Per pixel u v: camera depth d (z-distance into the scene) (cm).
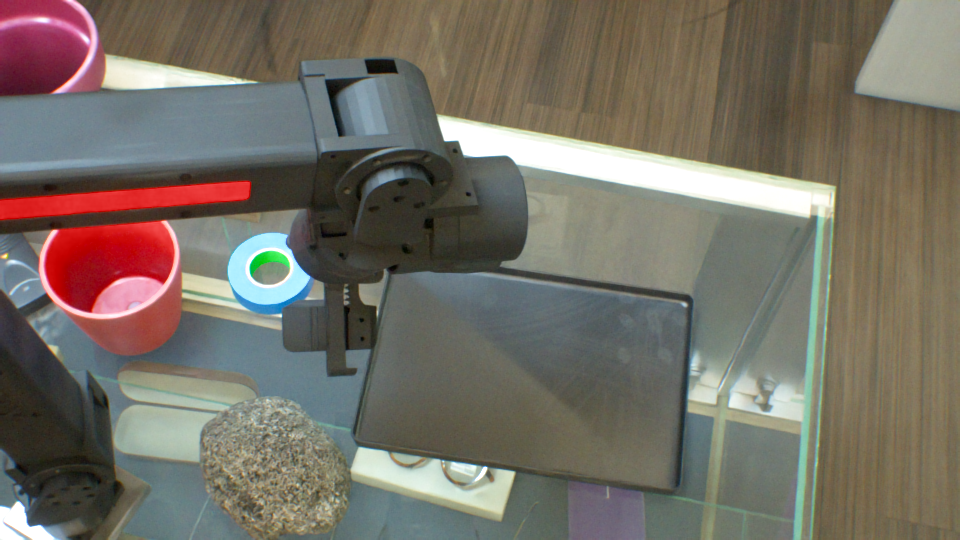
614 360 98.2
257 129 56.5
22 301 97.4
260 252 101.1
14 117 54.2
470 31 242.8
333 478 85.9
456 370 97.5
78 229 94.5
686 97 235.1
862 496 193.1
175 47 239.0
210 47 239.2
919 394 202.8
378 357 97.9
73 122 54.6
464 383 96.9
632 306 100.9
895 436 198.7
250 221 104.8
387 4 246.2
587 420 95.4
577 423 95.3
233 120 56.5
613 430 95.0
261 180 56.9
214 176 55.8
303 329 76.1
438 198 61.2
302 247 70.3
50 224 56.2
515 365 97.8
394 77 59.3
